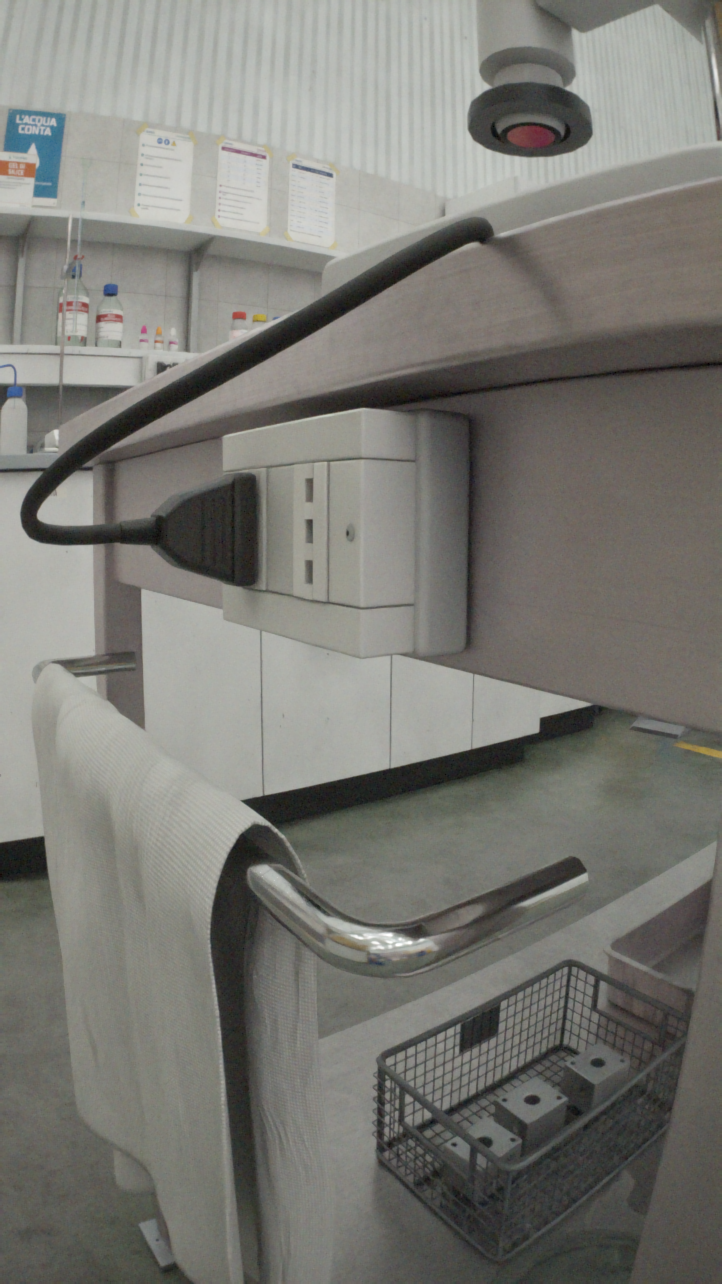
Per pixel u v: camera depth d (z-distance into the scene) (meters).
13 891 1.734
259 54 2.526
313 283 2.778
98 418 0.593
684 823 2.230
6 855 1.804
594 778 2.679
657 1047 0.853
